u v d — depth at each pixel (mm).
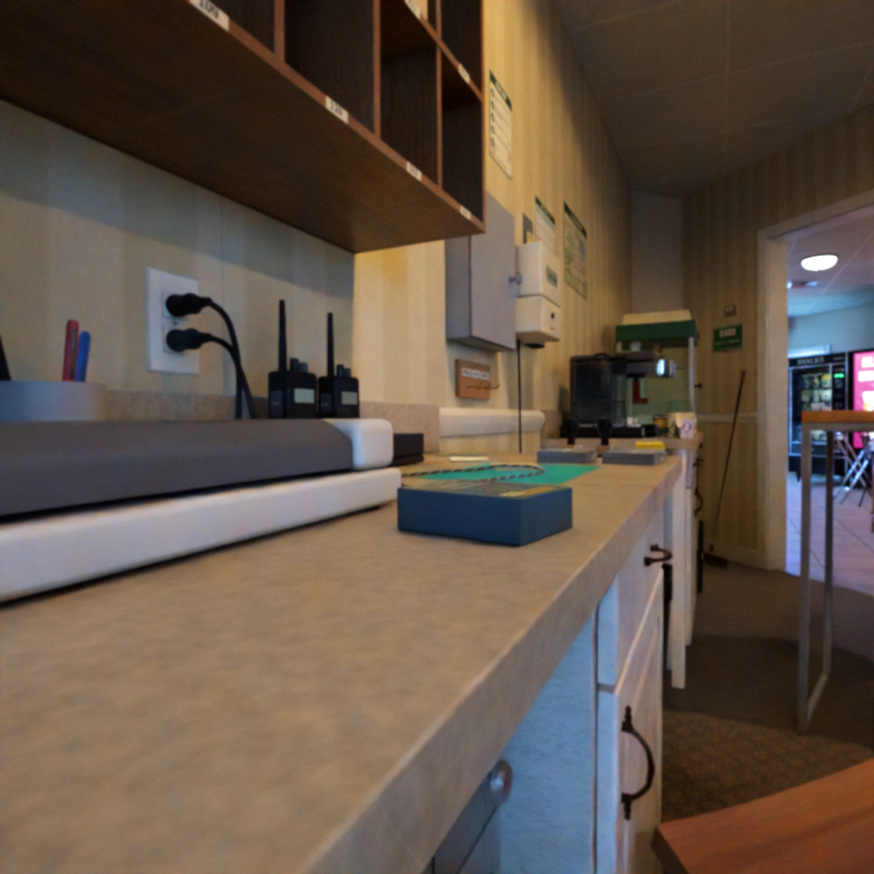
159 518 263
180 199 653
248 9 465
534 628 196
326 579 248
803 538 1701
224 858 89
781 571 3538
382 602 216
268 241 783
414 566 269
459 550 301
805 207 3287
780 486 3592
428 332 1217
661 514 976
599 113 2994
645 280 4125
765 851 689
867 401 7236
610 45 2464
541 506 325
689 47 2474
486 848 514
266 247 780
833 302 8085
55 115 512
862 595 3033
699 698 1949
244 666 160
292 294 828
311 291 867
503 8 1645
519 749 578
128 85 469
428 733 126
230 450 315
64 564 223
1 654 167
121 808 100
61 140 531
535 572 256
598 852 564
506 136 1657
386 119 752
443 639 179
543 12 2029
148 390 618
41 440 235
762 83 2742
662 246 4172
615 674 555
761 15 2265
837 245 5373
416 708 136
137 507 259
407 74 737
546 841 567
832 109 2969
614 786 557
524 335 1592
